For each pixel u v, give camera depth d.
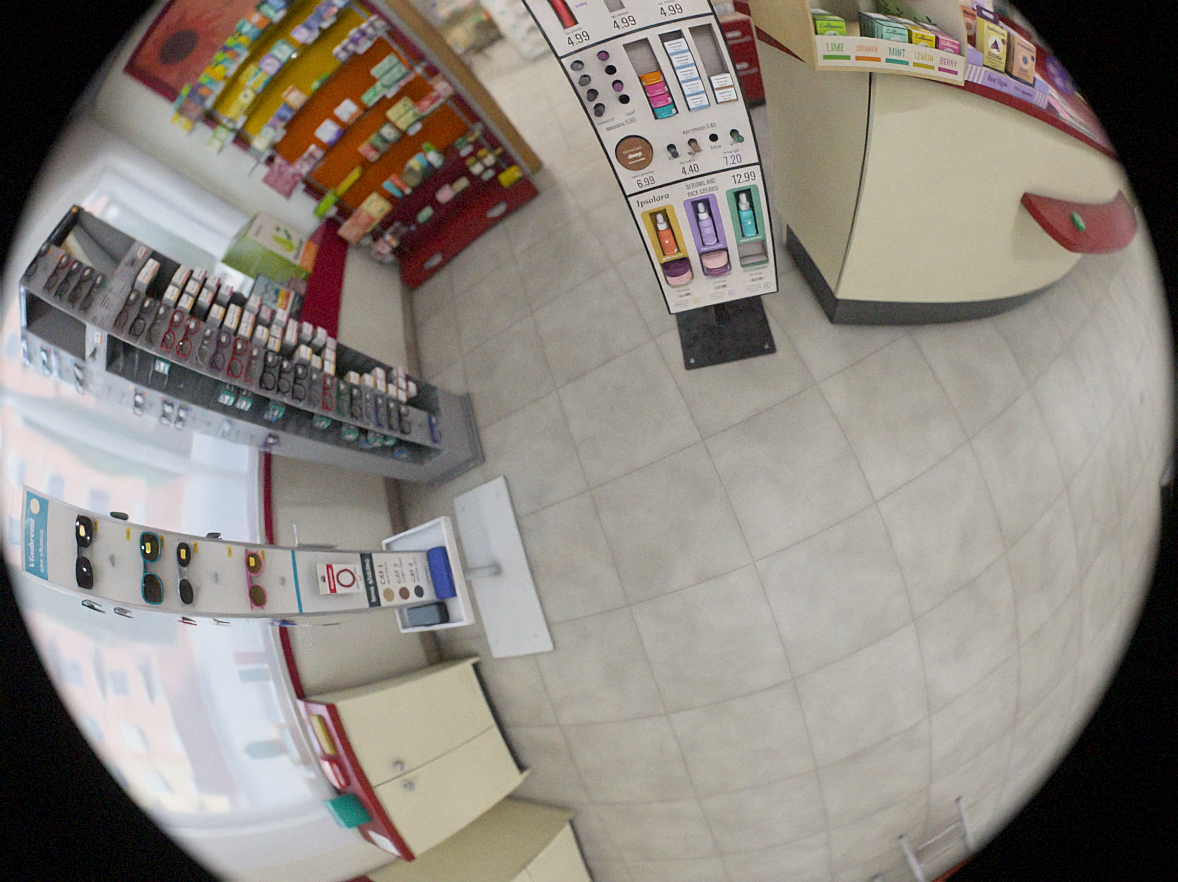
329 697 0.742
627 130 0.506
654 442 1.264
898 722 0.571
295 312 1.261
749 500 1.070
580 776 0.963
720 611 1.003
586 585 1.218
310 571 0.635
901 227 0.561
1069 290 0.475
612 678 1.070
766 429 1.106
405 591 0.856
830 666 0.783
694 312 1.324
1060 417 0.510
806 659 0.828
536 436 1.482
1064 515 0.421
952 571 0.675
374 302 1.843
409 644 1.289
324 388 0.937
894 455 0.886
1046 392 0.570
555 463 1.410
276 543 1.010
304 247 1.417
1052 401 0.546
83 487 0.294
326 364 0.989
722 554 1.058
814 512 0.967
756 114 1.470
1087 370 0.409
